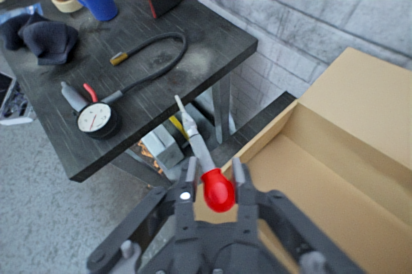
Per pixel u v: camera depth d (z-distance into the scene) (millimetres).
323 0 387
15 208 1356
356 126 339
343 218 404
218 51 523
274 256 104
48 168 1455
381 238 386
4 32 569
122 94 478
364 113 336
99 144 441
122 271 107
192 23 587
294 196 430
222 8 611
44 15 688
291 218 121
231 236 113
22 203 1364
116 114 449
